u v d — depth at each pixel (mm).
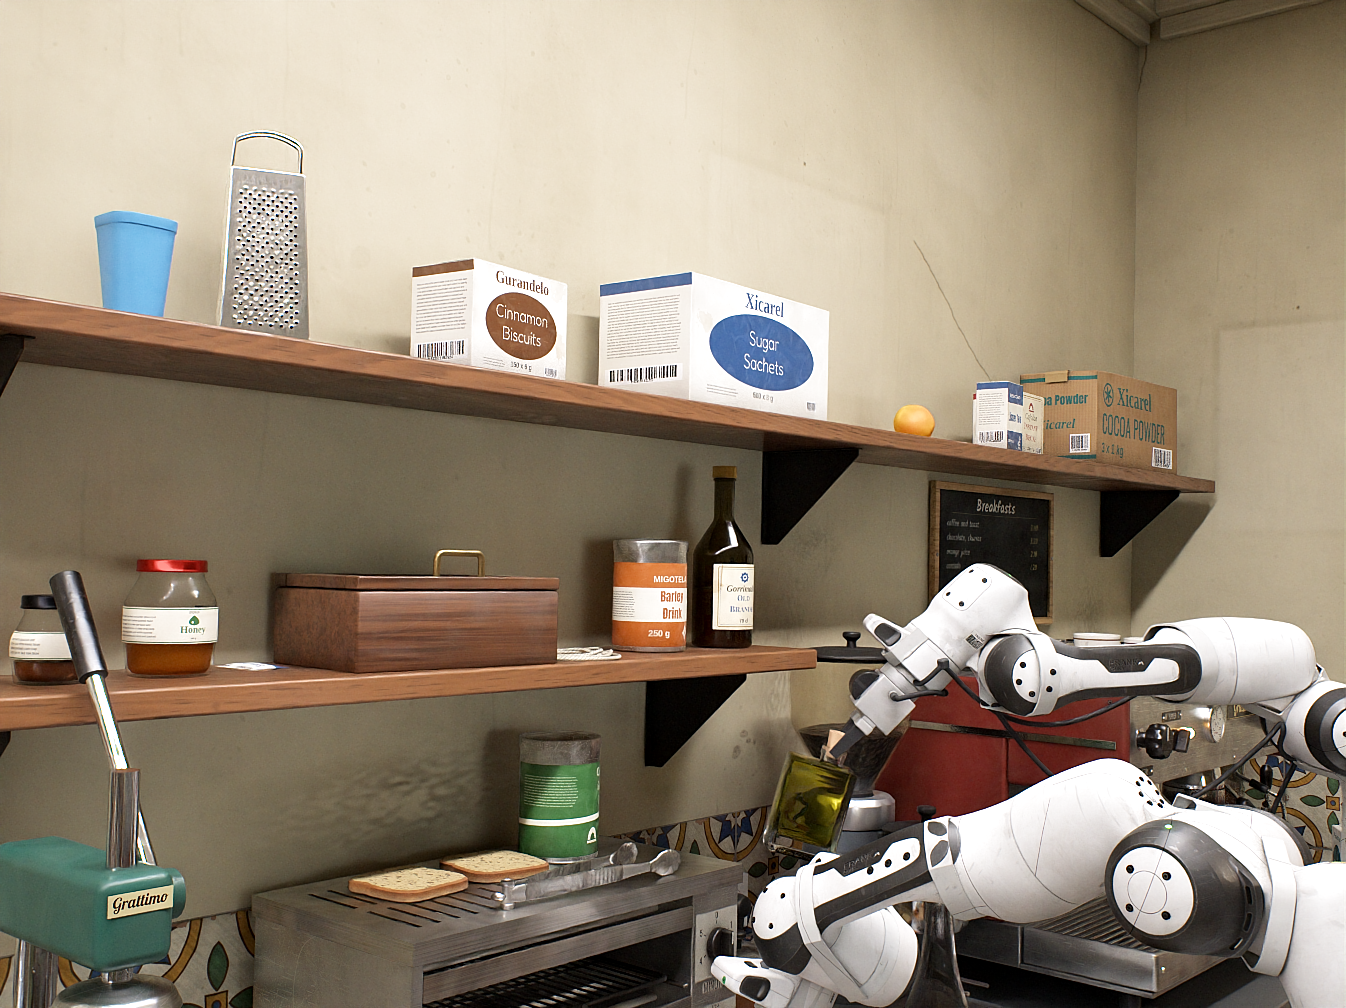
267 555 1565
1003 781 2198
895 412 2552
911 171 2596
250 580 1549
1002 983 2330
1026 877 1244
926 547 2632
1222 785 2465
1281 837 1173
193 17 1501
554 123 1903
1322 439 3064
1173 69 3313
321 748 1618
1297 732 1720
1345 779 1716
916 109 2609
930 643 1742
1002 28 2860
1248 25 3203
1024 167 2932
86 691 1199
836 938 1361
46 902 1056
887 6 2534
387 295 1691
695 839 2122
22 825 1362
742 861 2208
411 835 1716
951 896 1278
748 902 2157
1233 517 3183
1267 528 3133
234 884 1534
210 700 1275
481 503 1802
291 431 1589
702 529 2137
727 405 1875
